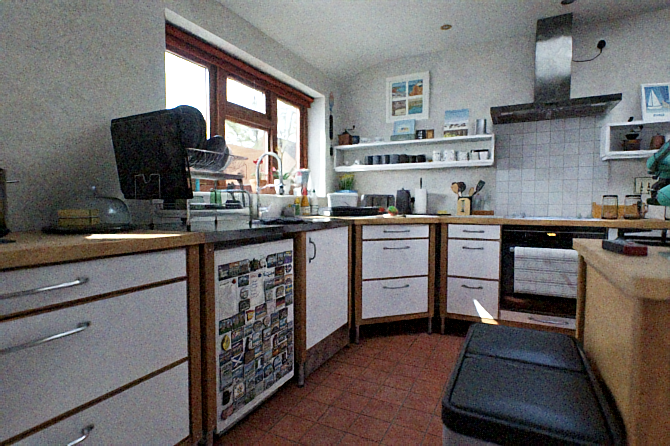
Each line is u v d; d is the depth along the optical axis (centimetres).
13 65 132.4
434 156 316.8
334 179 365.8
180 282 123.8
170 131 141.0
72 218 131.8
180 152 144.1
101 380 100.9
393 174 353.4
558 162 290.3
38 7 138.7
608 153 259.2
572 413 64.4
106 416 102.4
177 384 123.8
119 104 167.7
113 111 165.3
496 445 64.1
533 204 299.7
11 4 131.4
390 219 259.4
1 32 129.1
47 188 142.9
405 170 347.8
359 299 256.2
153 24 182.1
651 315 53.5
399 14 265.4
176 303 122.6
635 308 56.3
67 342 92.9
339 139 358.2
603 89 275.6
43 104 141.0
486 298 261.0
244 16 239.2
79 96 152.4
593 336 93.6
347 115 372.7
